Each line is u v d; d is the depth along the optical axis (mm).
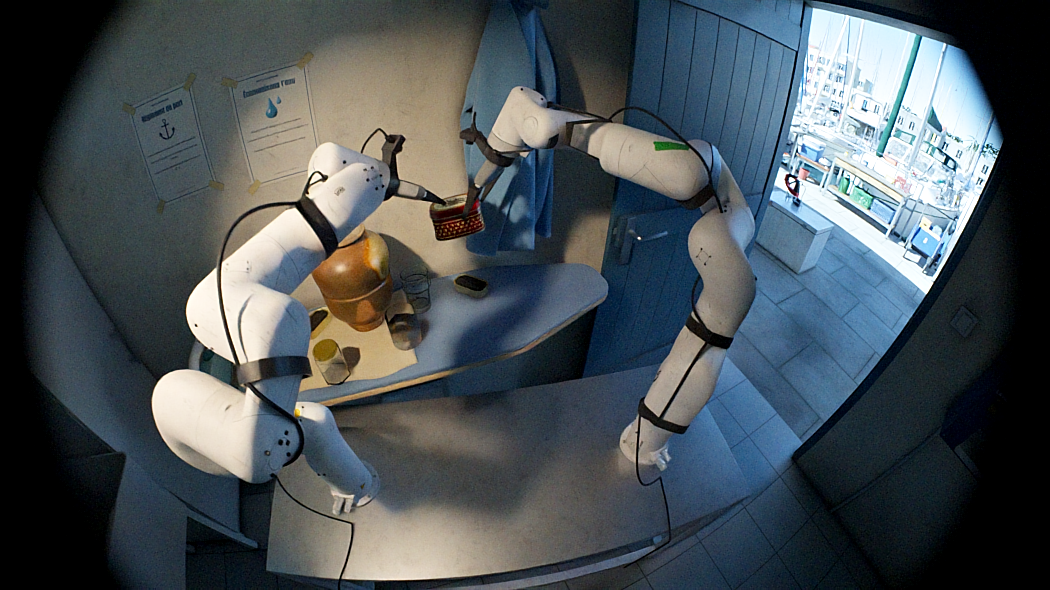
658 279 1424
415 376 842
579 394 946
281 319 277
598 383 974
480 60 751
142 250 652
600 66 923
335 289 779
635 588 1077
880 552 838
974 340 557
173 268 735
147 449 703
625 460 790
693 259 474
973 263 544
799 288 2620
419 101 814
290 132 716
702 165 443
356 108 758
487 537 646
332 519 636
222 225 757
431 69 773
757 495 1332
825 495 1220
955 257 610
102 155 455
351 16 610
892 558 766
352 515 653
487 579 1127
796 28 883
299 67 631
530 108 581
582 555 614
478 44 773
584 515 686
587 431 857
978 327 541
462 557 607
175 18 397
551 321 996
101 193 499
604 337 1500
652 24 747
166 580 467
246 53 547
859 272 2890
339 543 595
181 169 614
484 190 838
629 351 1674
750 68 953
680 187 457
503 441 834
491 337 946
